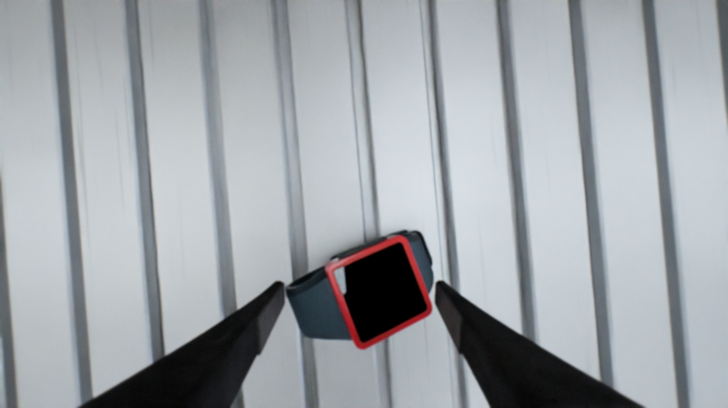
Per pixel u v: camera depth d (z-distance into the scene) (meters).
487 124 0.182
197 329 0.181
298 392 0.181
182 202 0.181
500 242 0.182
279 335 0.181
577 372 0.078
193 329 0.181
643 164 0.182
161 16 0.182
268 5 0.182
